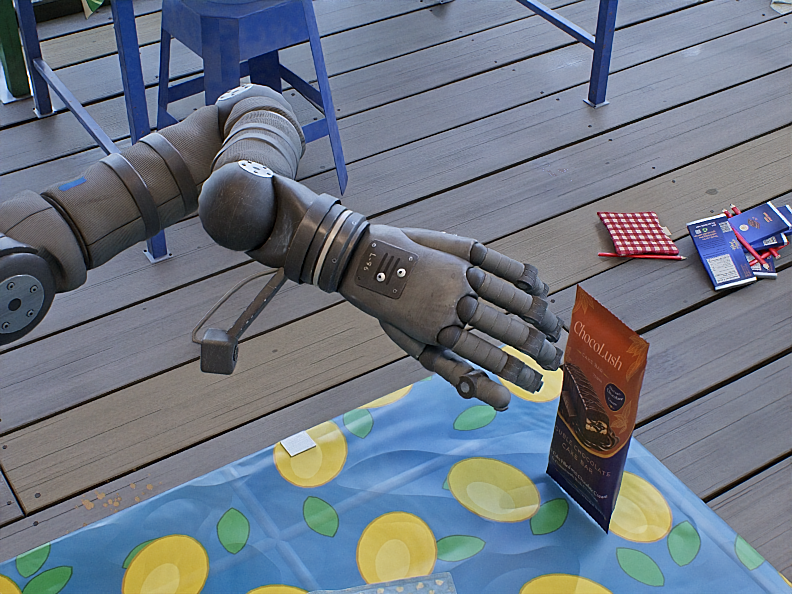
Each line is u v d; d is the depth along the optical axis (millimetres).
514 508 981
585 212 2570
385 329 841
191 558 941
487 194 2618
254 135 930
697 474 2006
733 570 935
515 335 810
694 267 2424
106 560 938
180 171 1041
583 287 2374
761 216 2459
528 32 3181
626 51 3107
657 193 2625
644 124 2838
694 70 3031
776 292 2369
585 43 2850
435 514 976
